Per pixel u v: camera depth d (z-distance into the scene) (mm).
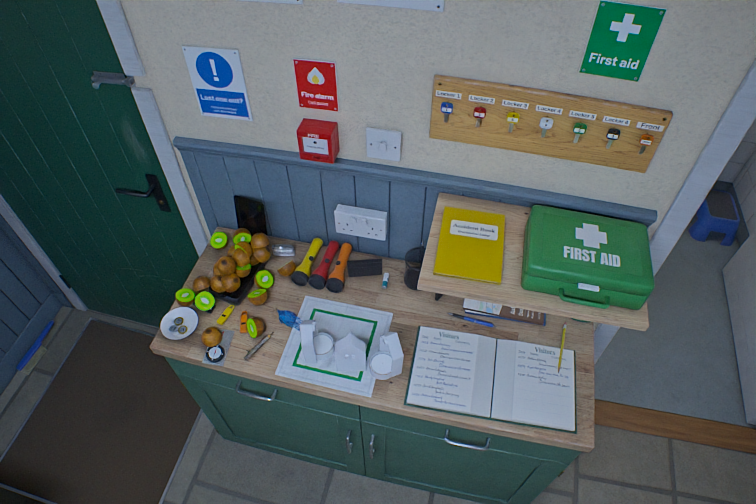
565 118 1037
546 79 1001
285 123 1261
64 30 1187
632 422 2095
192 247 1802
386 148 1231
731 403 2129
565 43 933
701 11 822
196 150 1393
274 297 1453
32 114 1459
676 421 2088
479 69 1023
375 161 1287
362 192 1373
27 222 1981
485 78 1035
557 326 1375
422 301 1437
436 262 1141
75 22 1161
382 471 1761
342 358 1249
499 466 1473
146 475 1978
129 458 2022
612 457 2002
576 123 1024
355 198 1406
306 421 1562
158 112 1321
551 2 881
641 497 1897
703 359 2273
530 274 1055
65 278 2296
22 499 1914
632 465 1977
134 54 1180
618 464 1983
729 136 968
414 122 1166
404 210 1386
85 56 1237
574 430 1184
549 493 1925
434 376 1278
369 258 1539
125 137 1440
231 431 1860
